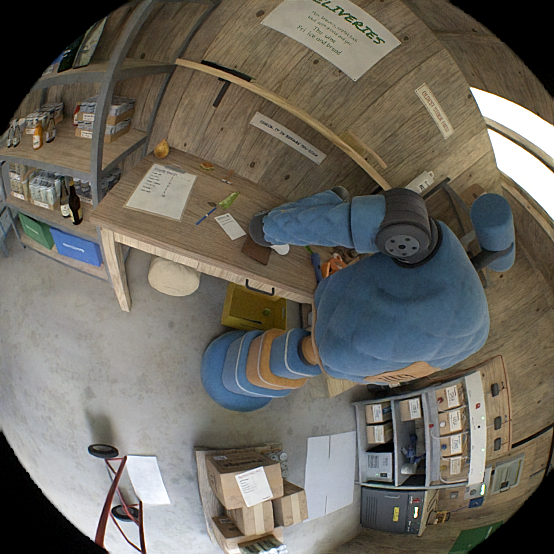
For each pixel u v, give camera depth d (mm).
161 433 781
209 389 1025
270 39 358
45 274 619
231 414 1107
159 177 606
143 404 811
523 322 821
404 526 541
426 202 1076
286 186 1033
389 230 274
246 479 592
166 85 441
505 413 663
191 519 486
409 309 291
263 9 207
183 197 640
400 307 307
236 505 481
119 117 399
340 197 585
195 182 715
